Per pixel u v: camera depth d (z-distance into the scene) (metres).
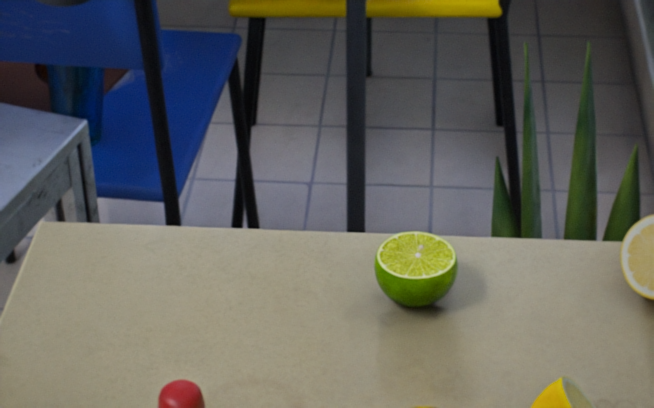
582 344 1.004
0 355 1.003
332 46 2.893
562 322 1.024
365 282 1.065
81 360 0.998
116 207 2.436
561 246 1.098
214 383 0.976
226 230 1.121
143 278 1.073
